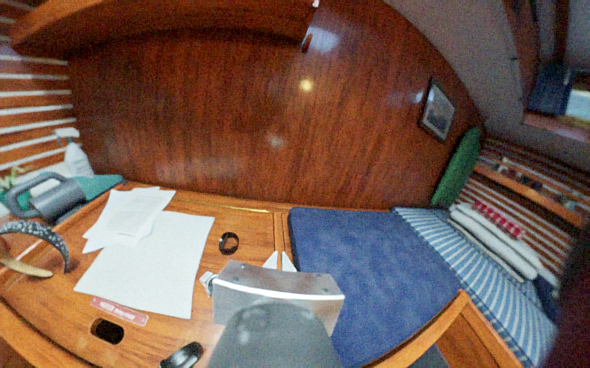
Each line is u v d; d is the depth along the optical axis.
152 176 0.420
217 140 0.414
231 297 0.090
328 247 0.334
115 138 0.305
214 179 0.479
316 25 0.273
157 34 0.194
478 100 0.387
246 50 0.292
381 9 0.235
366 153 0.517
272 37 0.283
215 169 0.461
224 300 0.089
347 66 0.349
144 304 0.126
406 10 0.212
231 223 0.397
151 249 0.223
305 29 0.229
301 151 0.479
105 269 0.127
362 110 0.430
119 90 0.235
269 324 0.052
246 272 0.118
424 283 0.237
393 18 0.250
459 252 0.359
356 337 0.144
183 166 0.431
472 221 0.470
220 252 0.298
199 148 0.414
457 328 0.178
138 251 0.202
